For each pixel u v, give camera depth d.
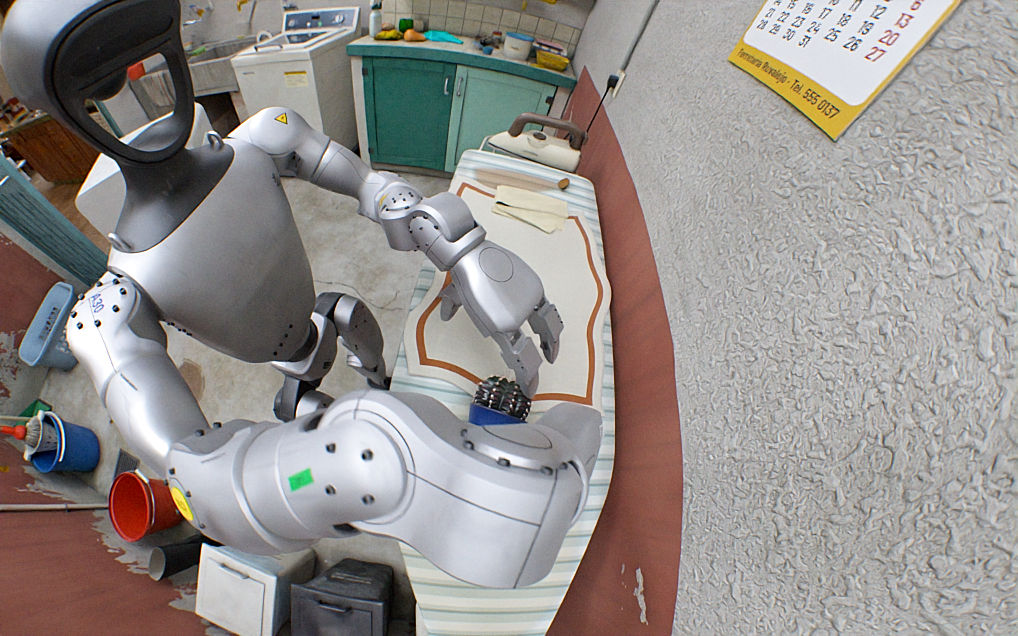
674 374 0.372
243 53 0.759
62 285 0.546
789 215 0.210
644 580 0.294
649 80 0.500
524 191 0.613
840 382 0.147
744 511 0.204
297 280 0.343
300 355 0.448
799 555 0.131
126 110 0.691
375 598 0.555
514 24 1.192
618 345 0.544
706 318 0.329
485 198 0.599
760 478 0.201
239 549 0.086
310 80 0.988
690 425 0.320
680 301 0.386
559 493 0.079
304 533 0.086
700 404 0.312
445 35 1.148
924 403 0.077
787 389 0.199
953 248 0.061
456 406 0.404
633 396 0.461
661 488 0.335
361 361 0.811
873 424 0.111
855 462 0.117
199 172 0.157
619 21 0.674
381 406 0.093
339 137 1.475
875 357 0.120
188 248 0.158
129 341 0.105
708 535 0.234
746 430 0.235
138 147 0.096
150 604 0.251
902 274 0.101
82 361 0.076
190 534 0.631
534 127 1.443
